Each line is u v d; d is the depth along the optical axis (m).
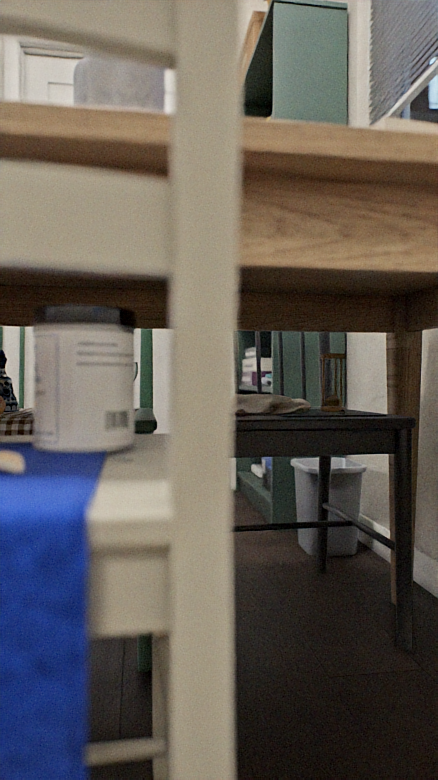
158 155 0.468
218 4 0.272
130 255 0.283
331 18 1.864
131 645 1.069
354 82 1.847
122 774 0.721
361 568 1.509
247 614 1.212
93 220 0.276
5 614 0.280
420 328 1.166
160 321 1.166
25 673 0.281
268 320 1.202
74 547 0.286
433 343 1.349
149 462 0.474
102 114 0.438
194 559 0.303
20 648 0.281
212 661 0.301
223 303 0.292
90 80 0.502
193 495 0.303
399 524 1.053
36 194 0.267
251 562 1.555
